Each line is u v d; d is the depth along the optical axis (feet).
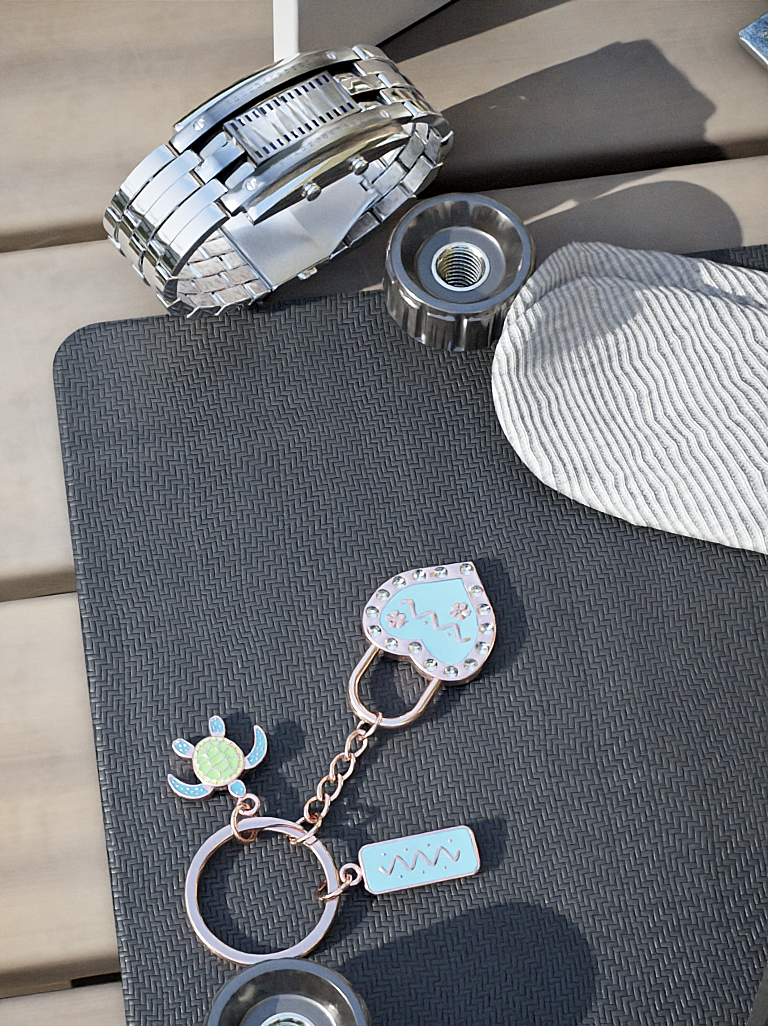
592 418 1.832
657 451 1.825
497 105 1.980
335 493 1.836
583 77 1.990
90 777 1.757
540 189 1.950
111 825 1.735
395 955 1.697
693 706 1.768
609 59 1.997
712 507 1.812
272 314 1.896
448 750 1.756
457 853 1.714
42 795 1.752
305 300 1.901
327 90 1.816
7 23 2.013
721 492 1.814
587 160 1.972
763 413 1.837
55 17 2.015
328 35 1.940
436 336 1.829
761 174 1.953
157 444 1.853
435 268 1.839
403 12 1.979
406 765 1.751
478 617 1.782
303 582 1.808
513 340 1.802
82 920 1.715
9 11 2.018
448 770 1.750
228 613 1.798
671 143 1.971
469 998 1.685
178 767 1.752
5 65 1.997
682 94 1.983
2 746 1.766
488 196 1.947
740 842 1.728
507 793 1.743
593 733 1.760
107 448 1.852
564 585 1.806
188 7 2.019
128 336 1.889
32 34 2.009
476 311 1.803
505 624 1.794
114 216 1.817
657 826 1.733
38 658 1.793
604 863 1.722
